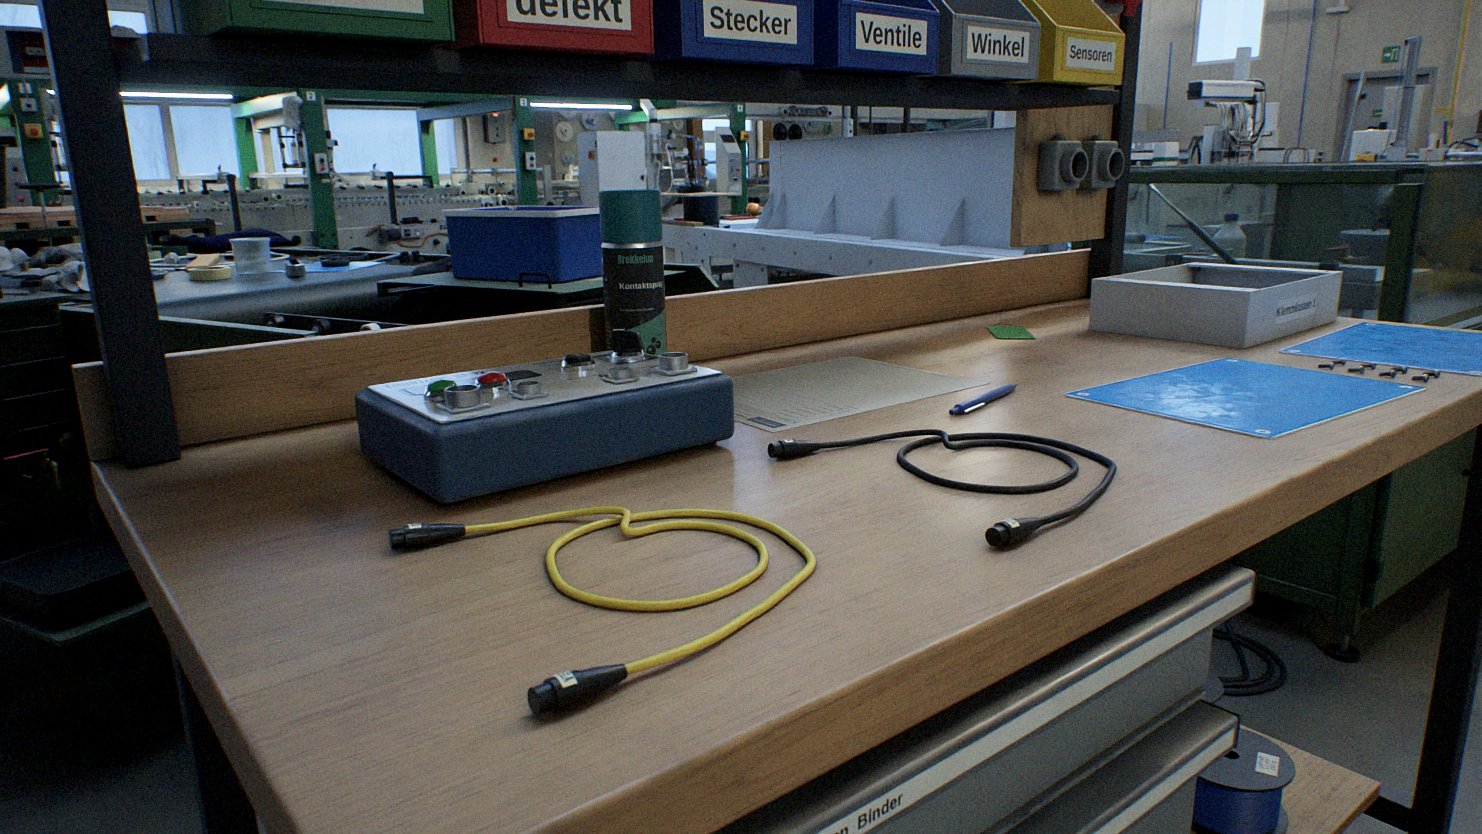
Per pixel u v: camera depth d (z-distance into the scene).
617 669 0.440
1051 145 1.461
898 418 0.903
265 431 0.889
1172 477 0.722
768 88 0.951
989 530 0.594
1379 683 2.119
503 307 2.847
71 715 2.084
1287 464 0.748
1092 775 0.642
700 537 0.622
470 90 0.909
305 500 0.705
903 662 0.465
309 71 0.715
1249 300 1.189
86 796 1.811
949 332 1.354
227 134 8.912
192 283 2.795
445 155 10.193
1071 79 1.164
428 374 0.975
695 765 0.391
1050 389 1.007
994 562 0.575
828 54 0.937
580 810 0.360
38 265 3.167
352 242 6.698
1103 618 0.576
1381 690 2.091
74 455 2.166
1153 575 0.606
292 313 2.653
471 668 0.463
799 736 0.426
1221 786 1.293
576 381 0.787
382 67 0.723
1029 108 1.393
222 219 6.508
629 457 0.762
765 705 0.427
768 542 0.611
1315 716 1.999
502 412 0.696
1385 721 1.977
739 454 0.799
